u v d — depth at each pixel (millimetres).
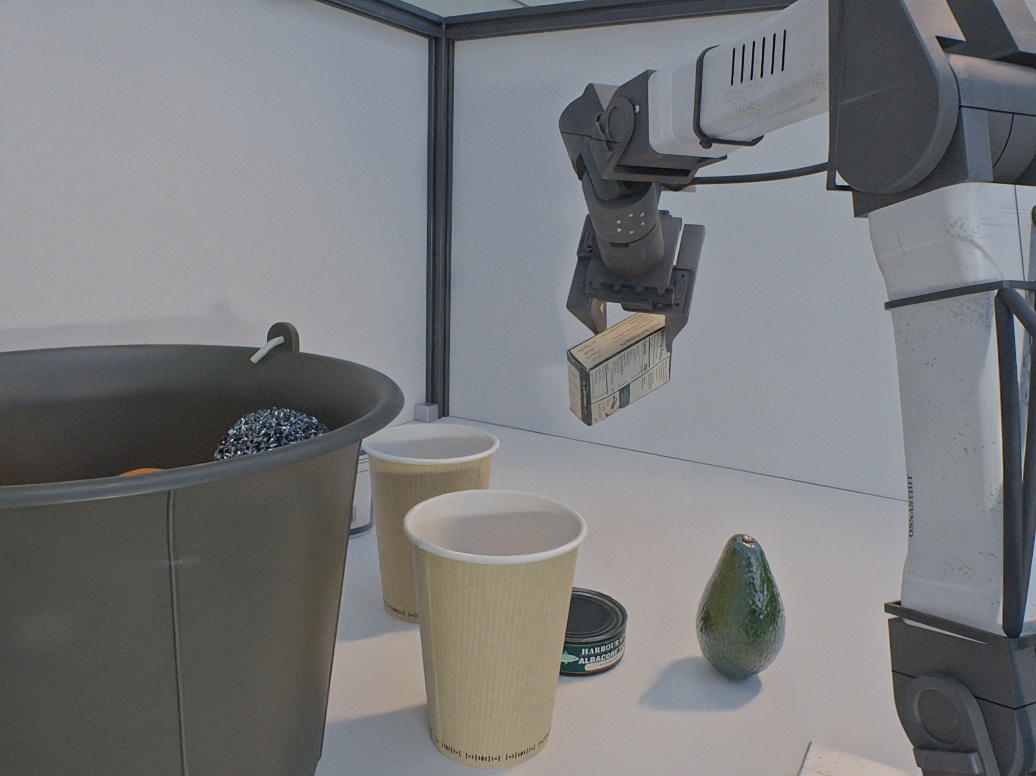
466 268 1271
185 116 864
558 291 1193
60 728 324
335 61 1043
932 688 342
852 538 867
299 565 380
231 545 339
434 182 1244
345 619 659
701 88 497
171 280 878
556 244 1181
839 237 979
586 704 554
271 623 372
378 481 634
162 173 850
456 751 487
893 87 339
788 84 426
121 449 545
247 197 951
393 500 627
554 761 494
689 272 715
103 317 815
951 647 341
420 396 1311
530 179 1185
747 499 980
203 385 552
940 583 348
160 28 823
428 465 611
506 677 465
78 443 532
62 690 318
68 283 778
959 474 344
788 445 1056
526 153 1180
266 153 967
